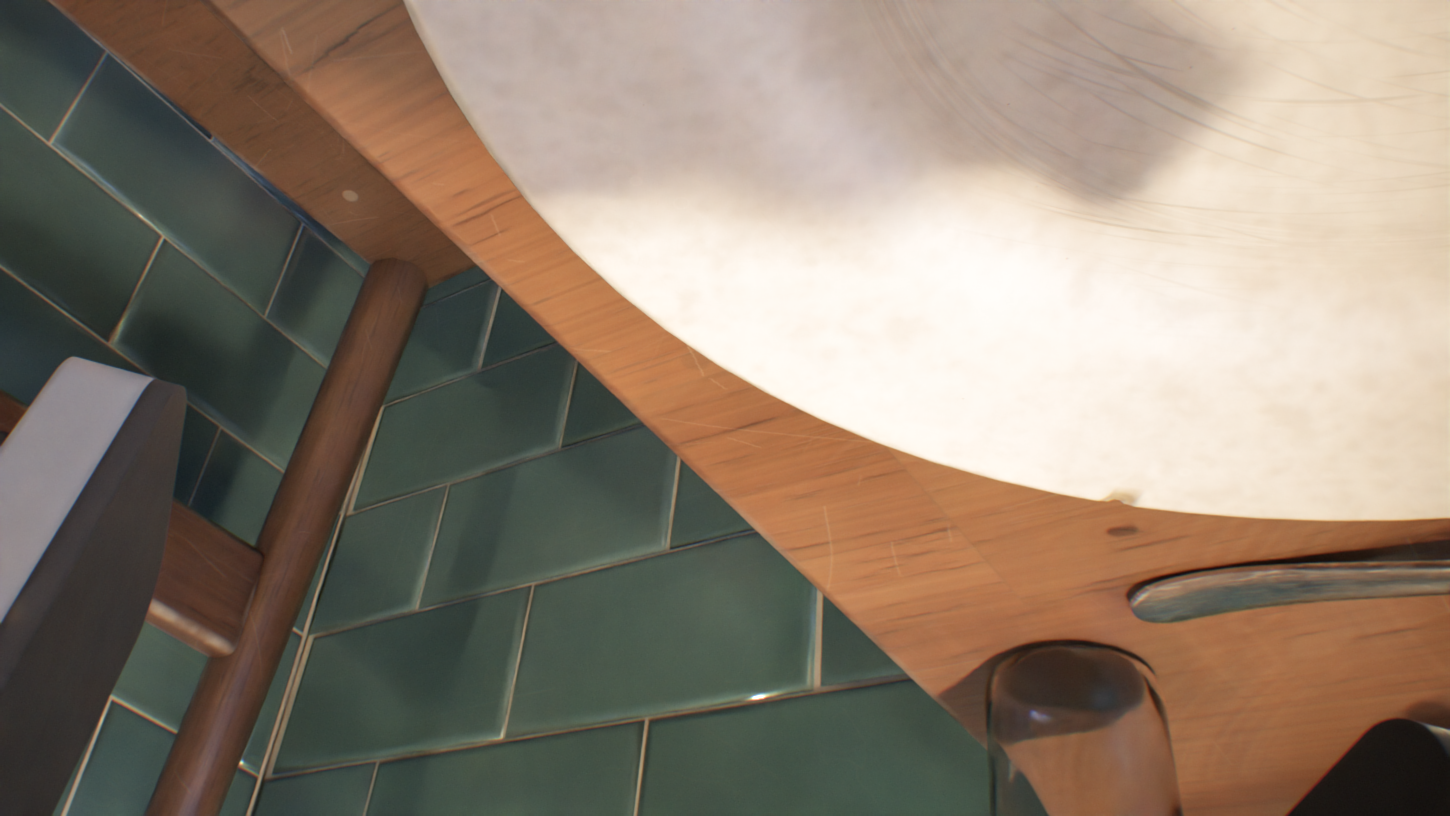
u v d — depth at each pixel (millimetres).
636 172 181
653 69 168
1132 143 175
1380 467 203
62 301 850
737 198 183
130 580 80
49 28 911
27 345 819
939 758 578
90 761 769
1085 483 217
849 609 301
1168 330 195
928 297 193
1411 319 188
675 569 746
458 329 1054
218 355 941
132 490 73
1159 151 175
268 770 863
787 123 175
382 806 774
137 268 907
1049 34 164
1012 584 282
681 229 188
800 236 187
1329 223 180
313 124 616
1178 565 266
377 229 664
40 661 63
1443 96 162
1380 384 193
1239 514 216
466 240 226
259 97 608
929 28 166
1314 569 254
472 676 794
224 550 563
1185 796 347
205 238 966
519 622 799
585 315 236
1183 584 266
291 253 1037
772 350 204
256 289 991
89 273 874
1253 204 179
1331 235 181
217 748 531
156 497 81
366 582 920
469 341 1032
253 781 853
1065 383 202
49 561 64
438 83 200
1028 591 283
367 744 815
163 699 819
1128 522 258
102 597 73
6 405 509
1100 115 172
